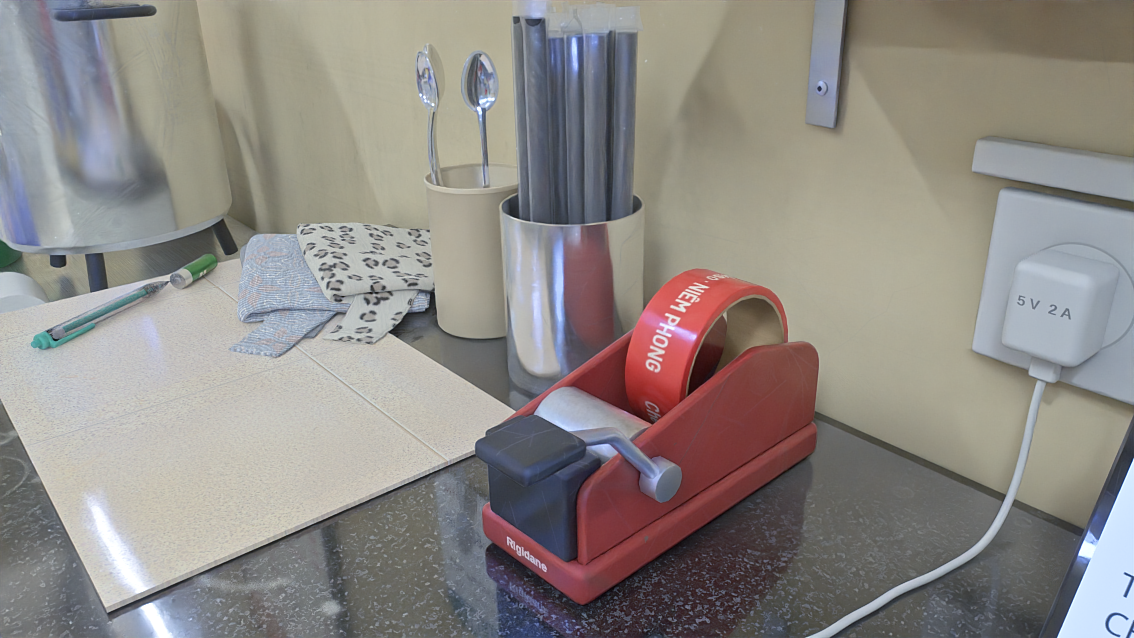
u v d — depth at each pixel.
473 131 0.748
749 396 0.426
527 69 0.496
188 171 0.947
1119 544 0.283
